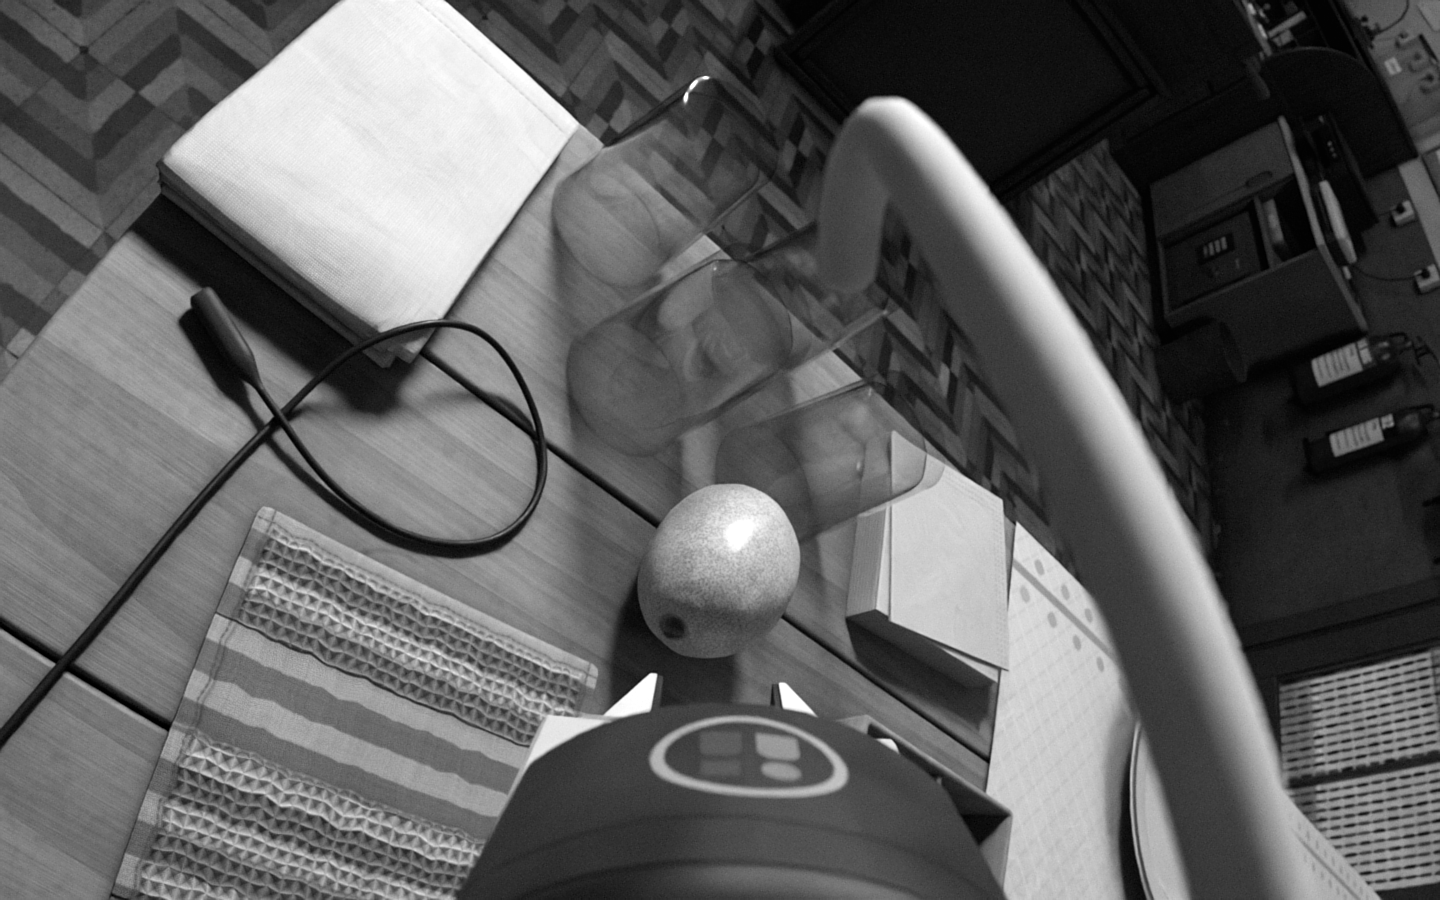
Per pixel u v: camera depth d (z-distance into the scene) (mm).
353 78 423
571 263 512
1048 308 59
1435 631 2339
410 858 350
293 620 351
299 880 319
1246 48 1941
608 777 105
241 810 314
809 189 2096
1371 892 1180
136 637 312
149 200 1099
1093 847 674
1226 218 3428
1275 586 2874
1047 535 2325
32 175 999
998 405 2359
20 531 294
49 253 993
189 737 310
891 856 88
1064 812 660
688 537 430
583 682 430
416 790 361
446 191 441
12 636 283
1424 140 3286
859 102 2265
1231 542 3111
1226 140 3560
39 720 280
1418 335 2900
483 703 394
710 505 442
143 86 1131
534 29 1673
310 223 381
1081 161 3485
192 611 329
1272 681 2693
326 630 359
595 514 470
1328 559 2765
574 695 424
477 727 388
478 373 450
